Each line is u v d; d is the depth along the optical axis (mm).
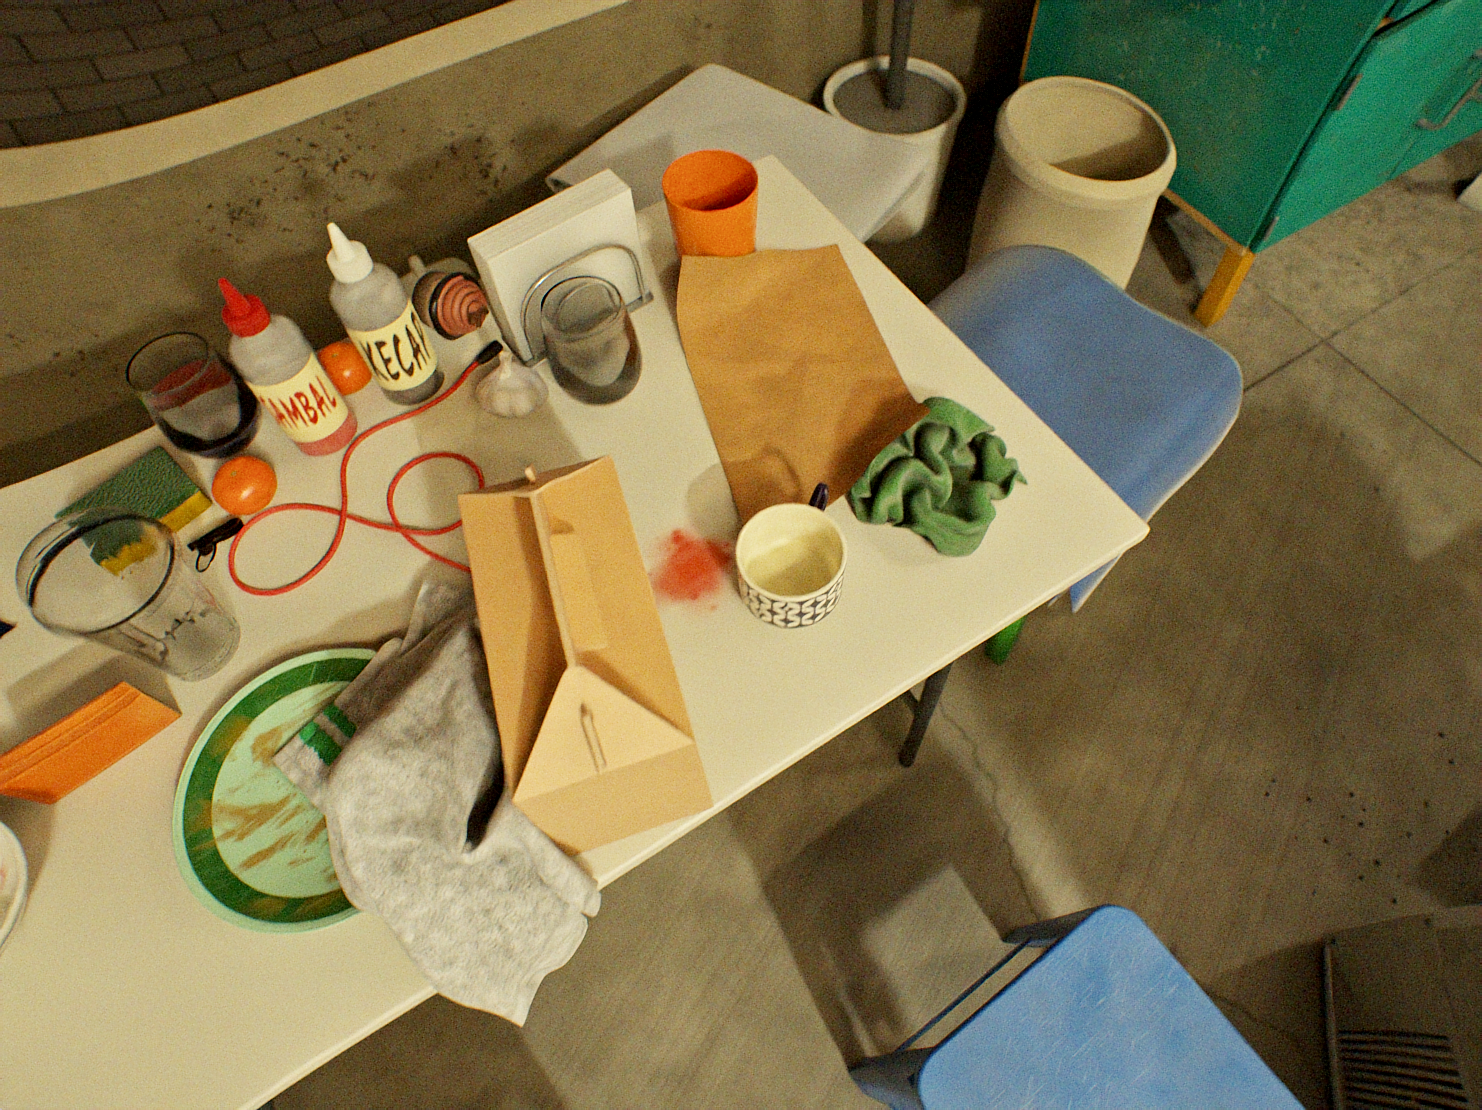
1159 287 1928
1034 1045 823
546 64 1543
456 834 543
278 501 791
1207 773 1399
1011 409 830
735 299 895
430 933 572
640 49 1620
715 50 1708
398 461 811
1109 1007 838
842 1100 1187
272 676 689
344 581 750
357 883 567
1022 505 777
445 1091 1198
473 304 845
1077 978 851
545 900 600
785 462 802
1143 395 1190
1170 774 1400
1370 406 1759
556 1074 1207
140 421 1607
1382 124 1505
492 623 562
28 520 786
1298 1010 1229
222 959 603
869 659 706
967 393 840
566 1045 1225
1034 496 781
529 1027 1237
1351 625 1521
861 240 1358
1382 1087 1085
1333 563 1582
